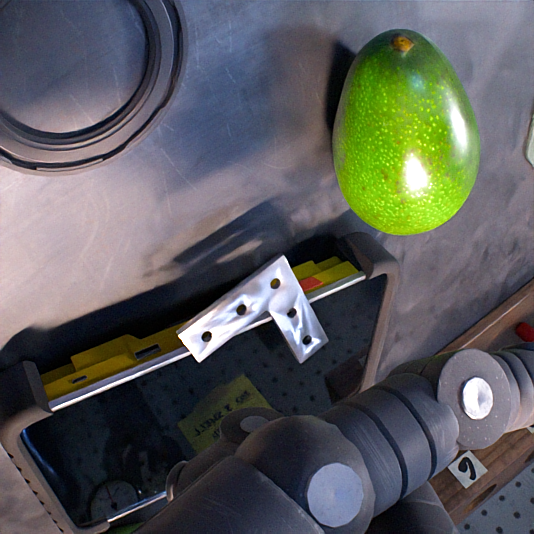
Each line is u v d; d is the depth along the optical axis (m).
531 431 0.465
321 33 0.245
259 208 0.291
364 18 0.252
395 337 0.458
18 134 0.196
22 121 0.199
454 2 0.274
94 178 0.230
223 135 0.252
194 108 0.235
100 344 0.288
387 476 0.111
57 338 0.270
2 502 0.323
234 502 0.099
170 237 0.271
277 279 0.277
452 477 0.459
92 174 0.228
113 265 0.262
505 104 0.349
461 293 0.476
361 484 0.106
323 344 0.302
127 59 0.207
